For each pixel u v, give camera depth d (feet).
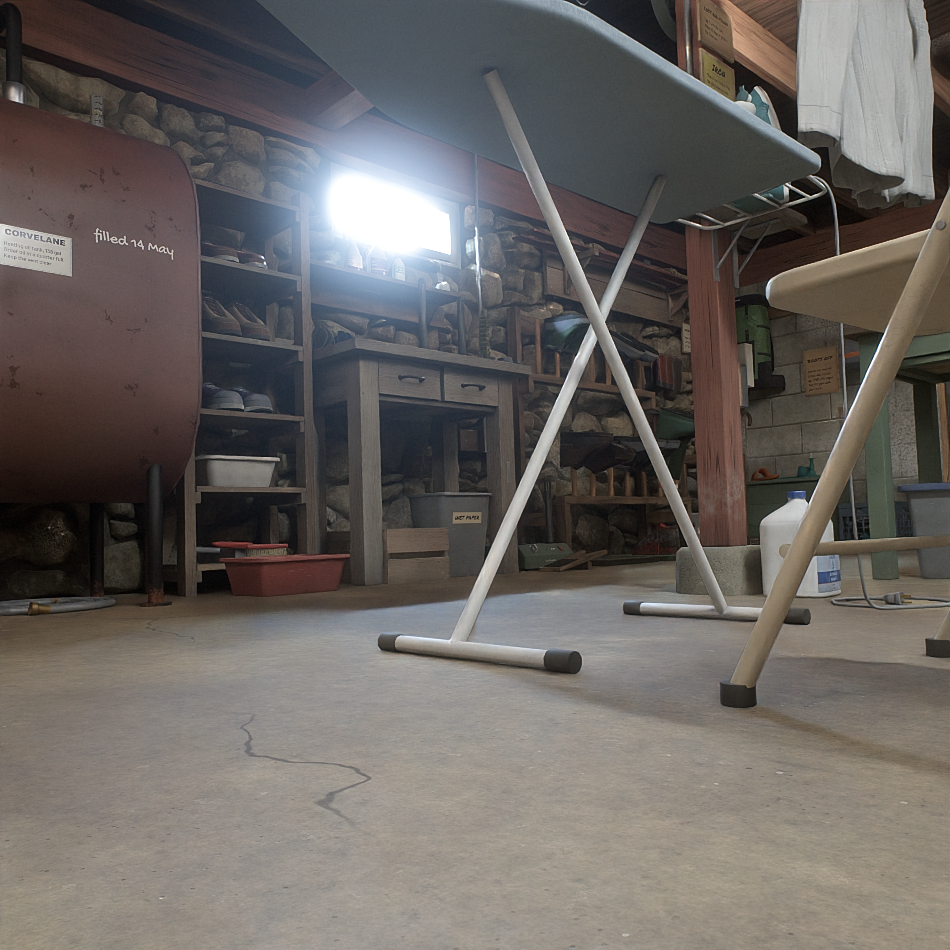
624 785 1.945
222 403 9.673
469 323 14.175
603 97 4.420
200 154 10.840
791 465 18.996
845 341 17.065
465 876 1.460
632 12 11.476
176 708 3.018
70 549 9.546
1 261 6.929
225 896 1.412
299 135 11.854
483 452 13.671
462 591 8.545
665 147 5.025
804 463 18.784
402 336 13.080
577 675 3.423
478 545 11.607
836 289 2.779
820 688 3.005
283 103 11.709
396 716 2.761
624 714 2.682
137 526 10.196
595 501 14.004
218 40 11.314
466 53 3.974
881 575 8.352
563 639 4.558
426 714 2.776
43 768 2.267
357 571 10.180
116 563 9.831
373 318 12.844
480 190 14.260
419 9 3.633
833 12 5.976
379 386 10.411
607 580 9.583
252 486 10.044
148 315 7.737
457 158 13.938
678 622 5.190
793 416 18.983
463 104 4.443
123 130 10.245
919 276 2.307
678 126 4.768
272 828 1.734
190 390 7.981
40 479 7.523
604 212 16.599
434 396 11.016
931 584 7.552
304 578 8.972
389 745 2.384
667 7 7.809
